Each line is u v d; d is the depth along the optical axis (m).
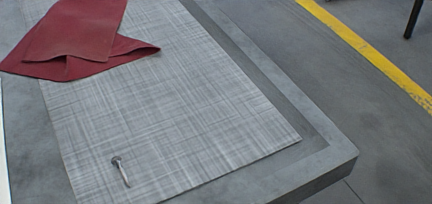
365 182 1.418
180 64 0.456
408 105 1.711
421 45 2.049
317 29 2.109
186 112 0.403
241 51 0.479
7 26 0.516
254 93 0.424
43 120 0.393
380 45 2.029
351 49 1.993
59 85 0.427
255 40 2.020
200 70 0.449
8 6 0.554
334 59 1.929
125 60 0.457
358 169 1.460
